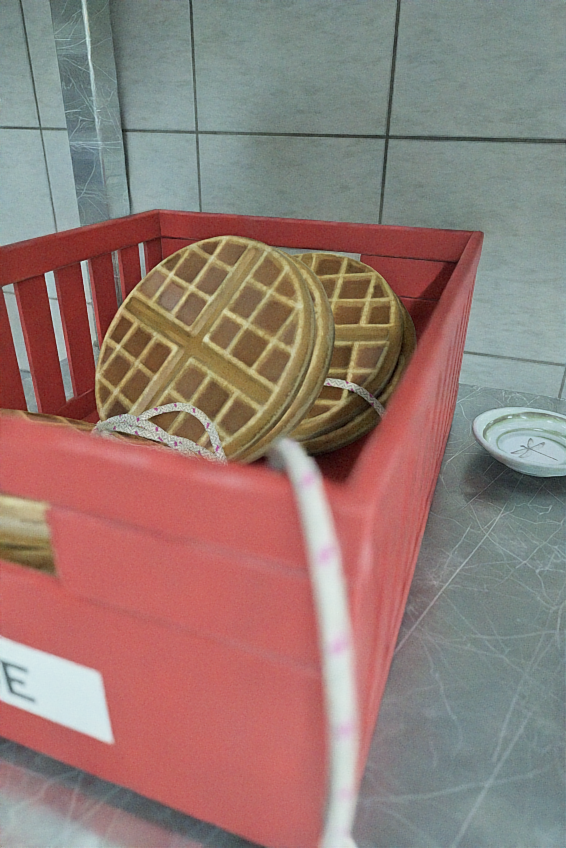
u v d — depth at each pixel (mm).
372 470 144
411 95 532
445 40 506
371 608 164
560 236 539
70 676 202
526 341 590
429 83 523
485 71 505
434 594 331
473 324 600
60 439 156
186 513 150
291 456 140
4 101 676
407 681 279
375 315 429
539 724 260
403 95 534
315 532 124
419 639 302
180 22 574
